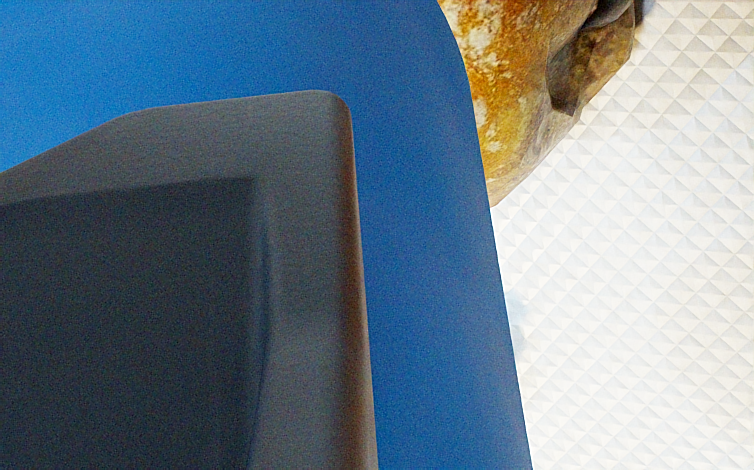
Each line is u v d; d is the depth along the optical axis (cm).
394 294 11.1
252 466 6.1
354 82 13.3
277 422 6.4
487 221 15.1
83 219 8.8
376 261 11.3
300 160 9.1
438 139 14.1
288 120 9.6
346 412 6.5
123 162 9.3
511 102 30.8
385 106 13.4
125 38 12.9
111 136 9.7
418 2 16.0
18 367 7.9
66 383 7.7
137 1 13.5
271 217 8.6
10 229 8.8
